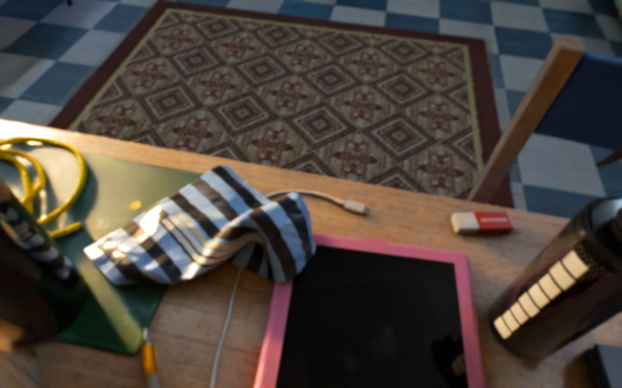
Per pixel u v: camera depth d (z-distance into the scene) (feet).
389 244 1.346
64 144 1.632
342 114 5.630
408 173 4.962
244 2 7.614
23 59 6.251
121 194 1.502
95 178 1.547
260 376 1.075
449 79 6.229
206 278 1.307
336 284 1.245
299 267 1.228
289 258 1.198
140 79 6.001
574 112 2.067
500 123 5.622
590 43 7.044
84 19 7.056
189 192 1.500
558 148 5.338
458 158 5.152
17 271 0.938
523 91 6.111
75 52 6.411
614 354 1.110
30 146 1.644
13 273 0.931
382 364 1.099
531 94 2.054
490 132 5.475
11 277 0.932
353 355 1.112
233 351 1.165
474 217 1.447
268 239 1.188
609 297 0.843
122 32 6.824
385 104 5.797
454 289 1.246
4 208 0.870
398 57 6.572
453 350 1.129
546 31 7.261
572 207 4.713
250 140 5.246
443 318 1.187
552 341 1.042
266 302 1.262
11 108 5.521
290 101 5.775
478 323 1.239
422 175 4.948
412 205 1.522
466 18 7.475
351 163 5.040
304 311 1.187
